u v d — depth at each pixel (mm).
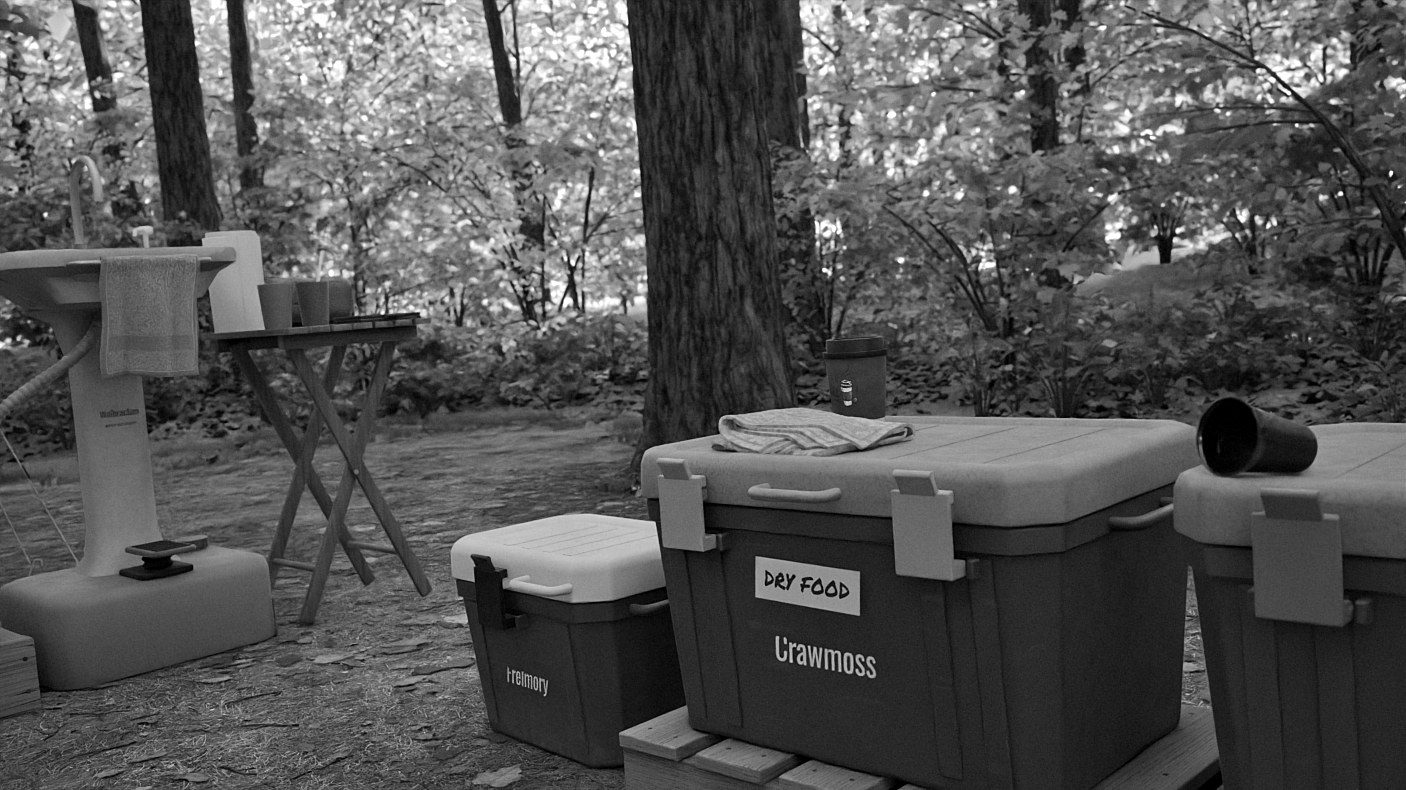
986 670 1279
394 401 7998
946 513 1245
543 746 1895
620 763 1803
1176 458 1411
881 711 1387
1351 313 6711
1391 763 1030
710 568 1525
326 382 3078
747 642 1509
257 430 7715
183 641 2552
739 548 1490
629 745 1609
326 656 2520
